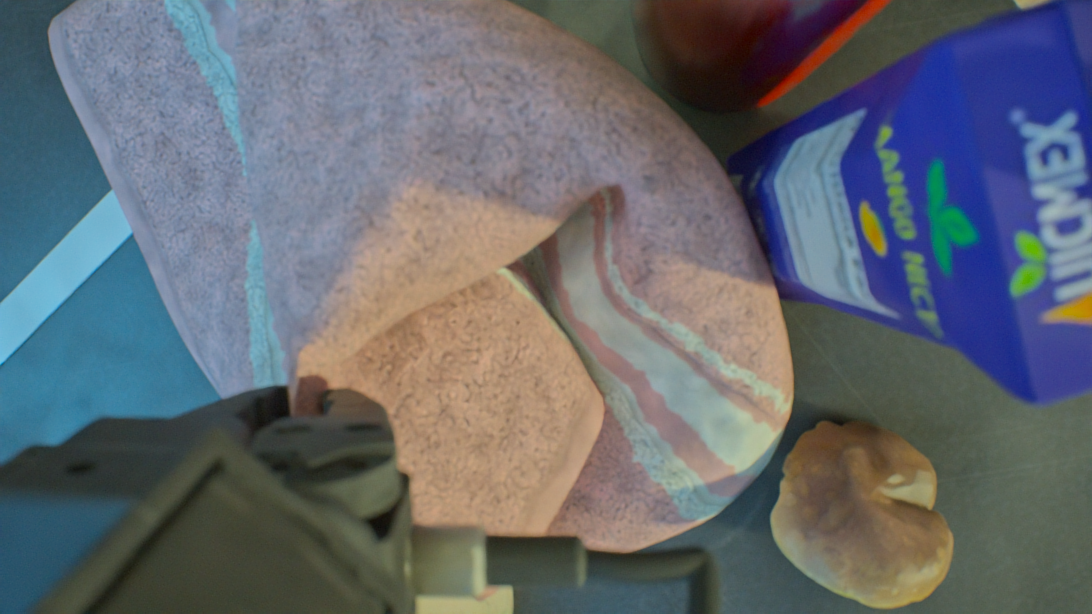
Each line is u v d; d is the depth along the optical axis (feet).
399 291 0.587
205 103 0.852
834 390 0.826
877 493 0.736
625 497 0.788
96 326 0.934
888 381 0.818
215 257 0.845
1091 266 0.294
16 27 0.911
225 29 0.818
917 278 0.367
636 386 0.759
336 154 0.608
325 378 0.623
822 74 0.796
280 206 0.631
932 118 0.314
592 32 0.823
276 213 0.633
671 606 0.873
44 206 0.928
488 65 0.569
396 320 0.632
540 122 0.551
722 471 0.754
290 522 0.270
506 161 0.557
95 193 0.917
